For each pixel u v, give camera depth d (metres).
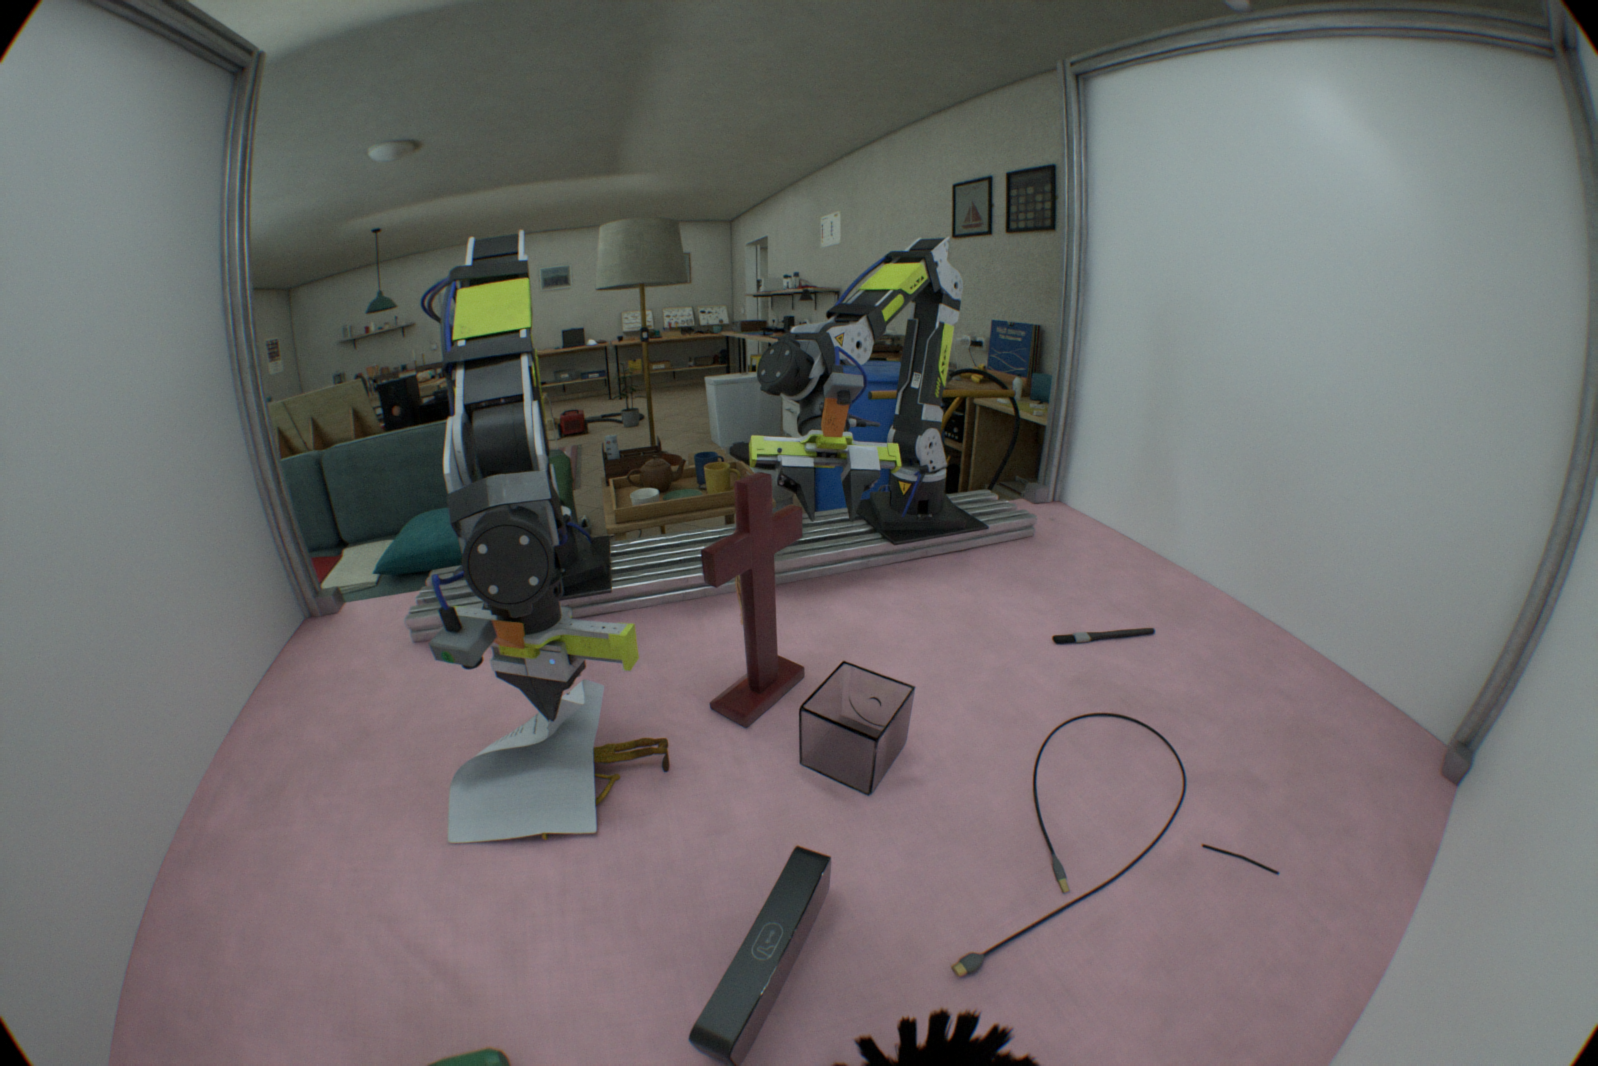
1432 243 0.251
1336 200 0.368
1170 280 0.706
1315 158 0.368
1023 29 1.386
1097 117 0.711
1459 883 0.119
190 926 0.158
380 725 0.466
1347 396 0.454
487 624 0.316
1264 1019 0.168
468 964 0.254
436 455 1.639
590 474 3.703
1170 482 0.807
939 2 1.293
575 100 2.112
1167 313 0.733
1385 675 0.422
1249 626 0.624
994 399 2.291
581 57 1.630
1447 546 0.326
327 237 3.178
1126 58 0.563
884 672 0.595
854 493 0.615
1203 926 0.262
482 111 1.932
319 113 1.217
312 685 0.504
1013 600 0.730
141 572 0.274
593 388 7.100
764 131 3.037
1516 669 0.197
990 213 2.439
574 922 0.308
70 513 0.160
